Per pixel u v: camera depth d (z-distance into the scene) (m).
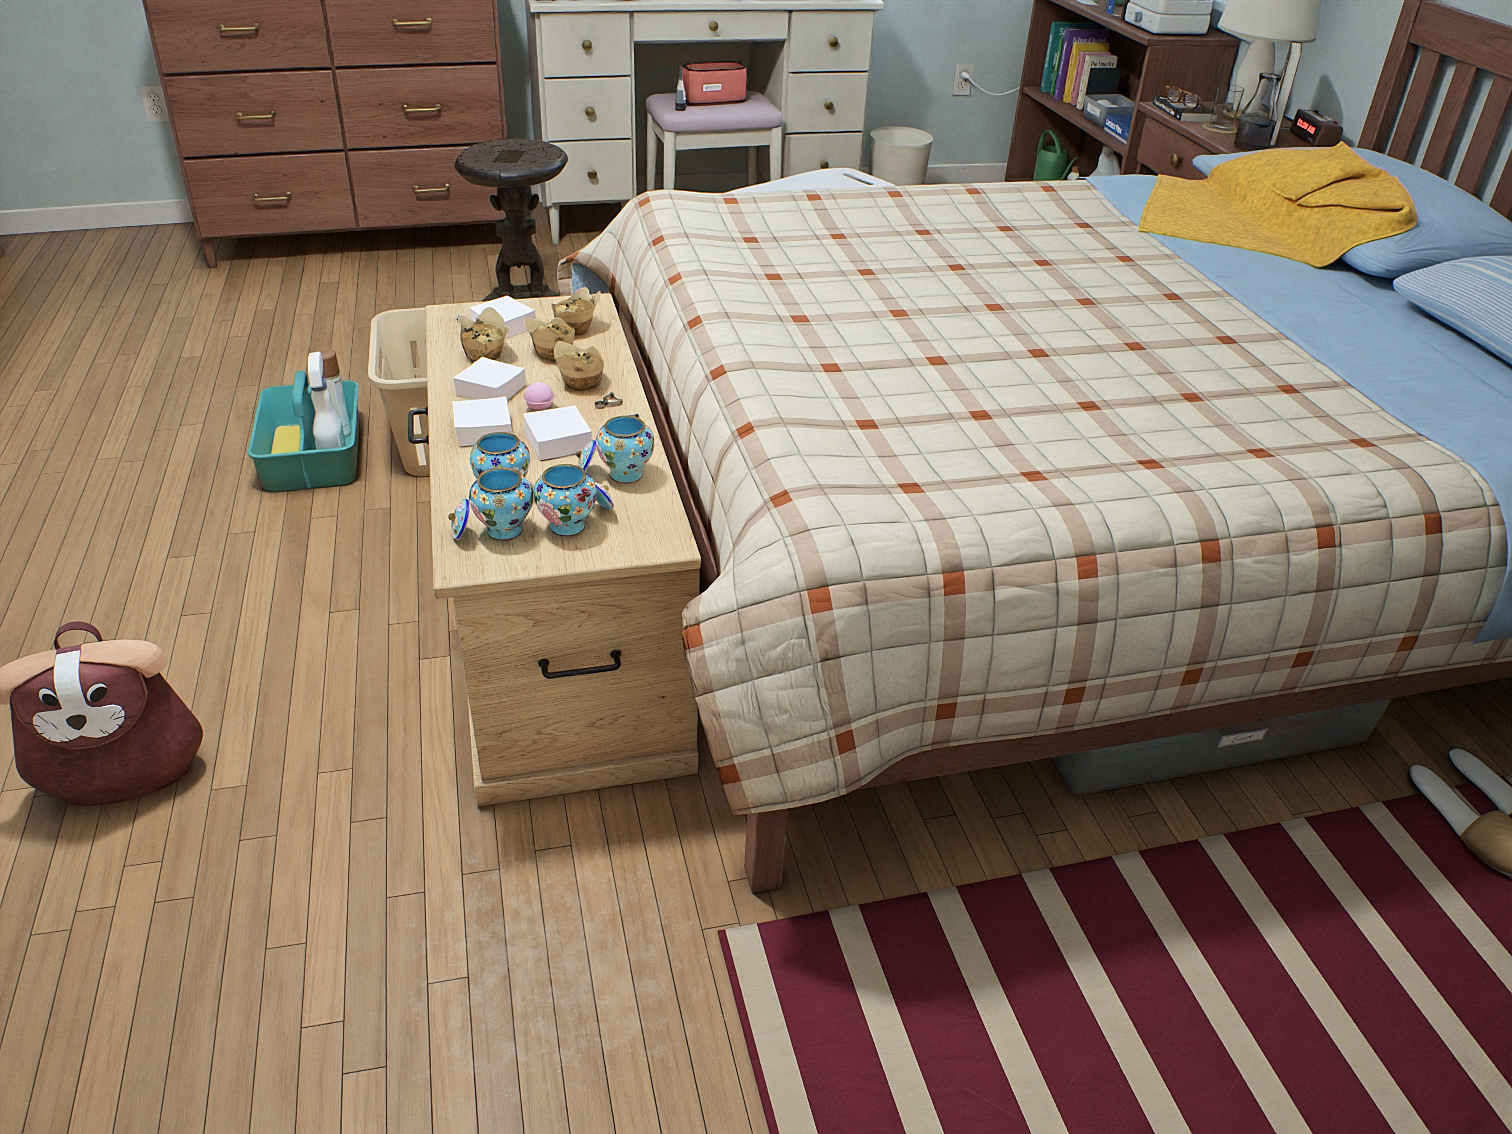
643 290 2.265
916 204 2.533
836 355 1.937
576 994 1.602
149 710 1.771
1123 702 1.643
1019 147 4.260
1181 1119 1.482
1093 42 3.868
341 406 2.713
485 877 1.755
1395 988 1.650
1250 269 2.335
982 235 2.423
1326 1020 1.605
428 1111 1.455
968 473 1.645
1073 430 1.768
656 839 1.830
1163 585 1.556
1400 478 1.670
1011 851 1.840
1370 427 1.818
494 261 3.665
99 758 1.756
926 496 1.578
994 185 2.642
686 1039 1.555
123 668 1.710
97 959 1.603
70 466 2.618
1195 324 2.111
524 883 1.750
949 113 4.290
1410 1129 1.476
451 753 1.958
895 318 2.068
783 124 3.722
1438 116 2.668
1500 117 2.500
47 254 3.599
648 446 1.780
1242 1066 1.545
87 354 3.062
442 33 3.278
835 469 1.621
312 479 2.568
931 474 1.640
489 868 1.769
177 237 3.742
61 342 3.114
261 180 3.395
